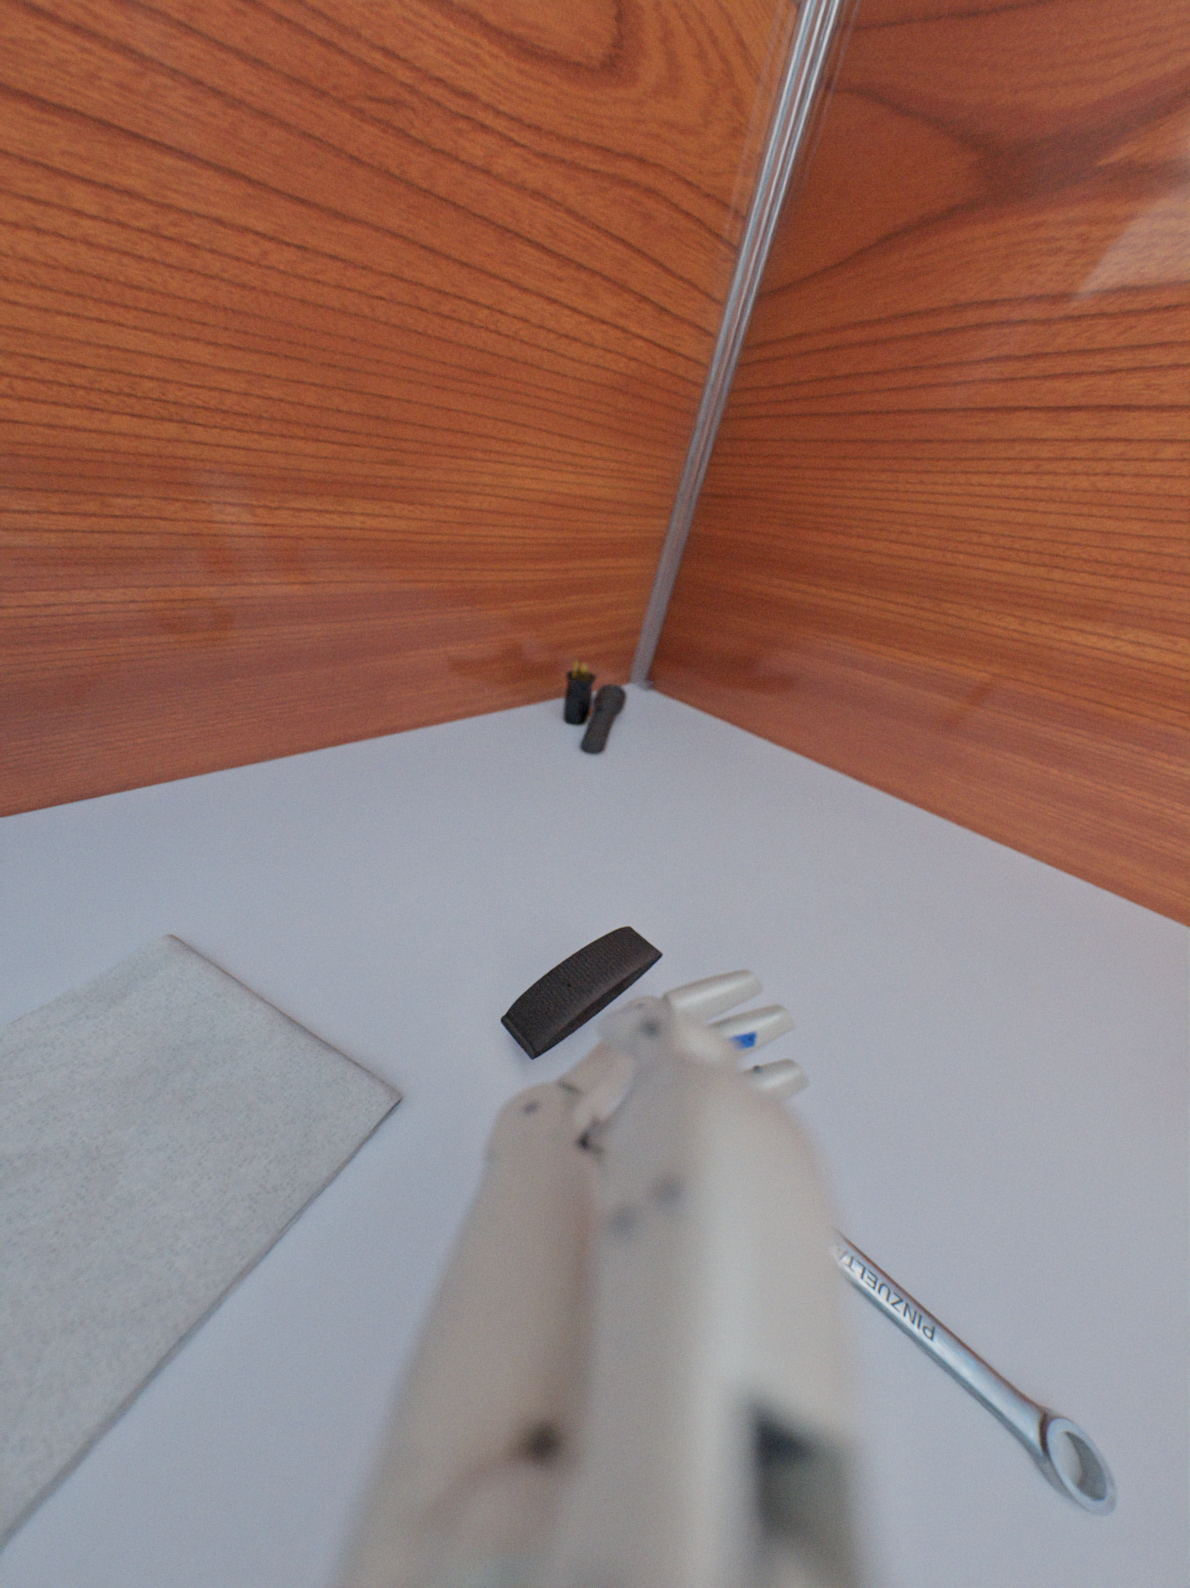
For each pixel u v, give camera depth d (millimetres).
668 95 264
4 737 282
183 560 276
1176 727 335
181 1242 160
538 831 377
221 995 226
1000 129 259
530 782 436
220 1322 149
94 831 312
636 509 466
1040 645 363
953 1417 154
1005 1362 166
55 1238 157
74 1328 142
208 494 262
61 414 213
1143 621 319
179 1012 220
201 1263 156
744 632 534
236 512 275
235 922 270
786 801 473
